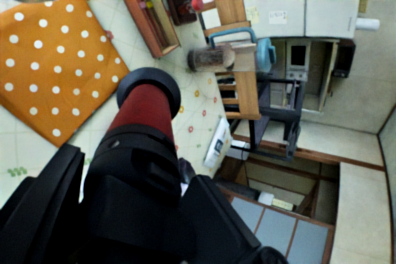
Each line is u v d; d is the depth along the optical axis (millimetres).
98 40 205
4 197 130
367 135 1725
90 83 227
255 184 4343
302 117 2260
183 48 409
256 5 974
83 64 206
